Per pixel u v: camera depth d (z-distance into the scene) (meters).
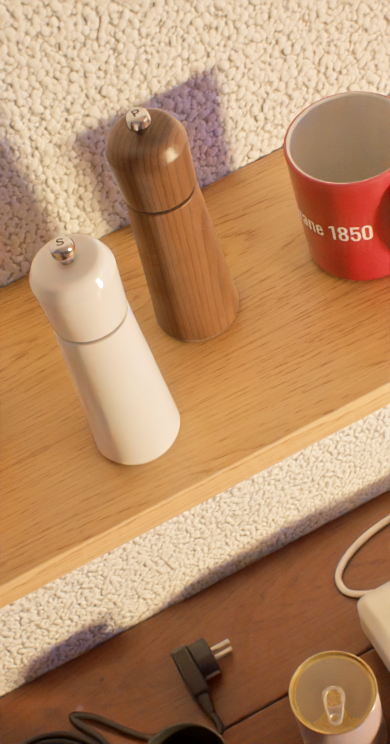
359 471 1.364
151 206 0.824
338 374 0.884
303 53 0.959
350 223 0.873
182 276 0.870
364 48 0.980
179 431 0.883
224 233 0.973
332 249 0.902
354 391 0.874
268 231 0.966
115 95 0.913
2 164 0.912
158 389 0.841
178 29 0.898
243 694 1.311
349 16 0.954
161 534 1.290
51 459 0.890
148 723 1.313
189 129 0.962
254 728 1.290
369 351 0.890
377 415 1.310
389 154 0.919
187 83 0.933
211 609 1.369
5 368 0.941
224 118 0.969
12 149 0.907
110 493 0.866
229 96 0.957
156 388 0.838
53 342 0.946
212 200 0.994
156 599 1.364
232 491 1.292
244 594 1.372
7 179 0.922
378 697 1.204
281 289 0.934
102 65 0.892
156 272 0.873
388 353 0.886
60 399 0.917
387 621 1.253
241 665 1.329
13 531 0.864
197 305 0.892
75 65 0.883
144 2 0.872
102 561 1.279
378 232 0.882
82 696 1.343
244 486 1.295
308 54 0.961
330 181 0.943
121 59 0.895
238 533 1.346
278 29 0.935
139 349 0.810
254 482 1.297
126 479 0.870
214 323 0.909
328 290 0.925
